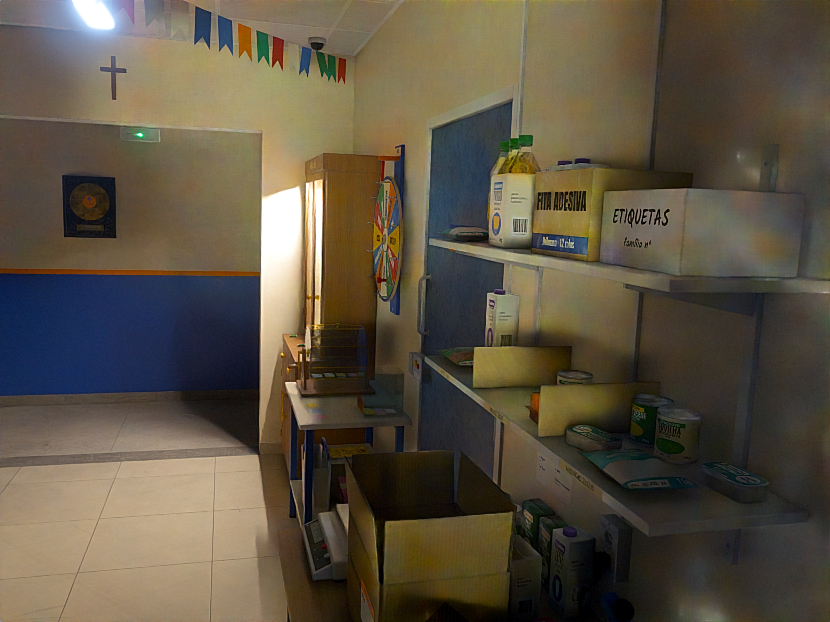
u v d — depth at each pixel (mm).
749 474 1126
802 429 1093
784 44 1128
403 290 3514
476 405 2505
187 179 6063
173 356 6235
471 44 2550
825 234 1051
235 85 4645
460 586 1372
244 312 6336
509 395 1676
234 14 3871
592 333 1715
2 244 5779
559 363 1778
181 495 4274
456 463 2719
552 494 1923
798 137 1100
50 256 5880
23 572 3334
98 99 4455
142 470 4648
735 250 1015
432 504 1703
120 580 3294
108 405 6088
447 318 2826
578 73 1782
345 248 4016
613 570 1557
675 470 1128
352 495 1562
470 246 1714
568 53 1834
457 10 2703
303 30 4173
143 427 5531
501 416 1522
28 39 4315
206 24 3124
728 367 1253
